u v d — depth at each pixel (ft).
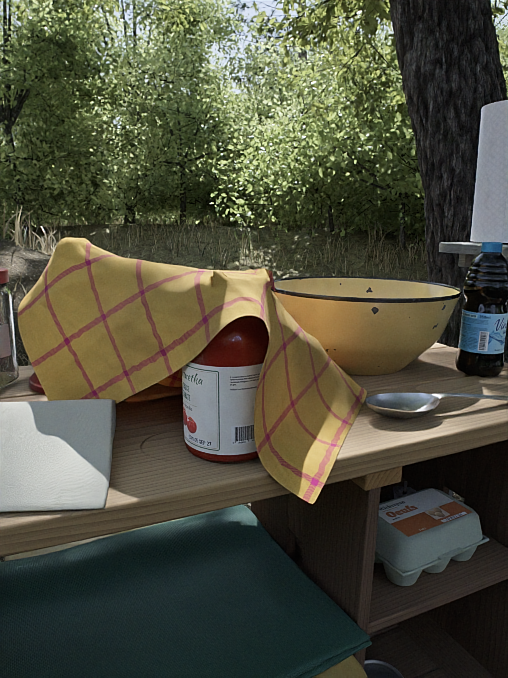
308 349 1.488
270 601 1.843
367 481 1.390
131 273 1.338
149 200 29.682
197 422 1.250
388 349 1.882
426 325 1.871
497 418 1.590
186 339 1.219
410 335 1.863
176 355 1.244
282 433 1.309
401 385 1.929
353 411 1.608
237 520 2.275
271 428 1.269
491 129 2.686
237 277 1.195
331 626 1.718
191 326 1.207
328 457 1.305
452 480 2.550
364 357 1.923
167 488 1.146
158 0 23.264
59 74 29.737
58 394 1.516
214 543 2.145
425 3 6.861
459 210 7.053
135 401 1.710
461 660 2.510
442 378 2.021
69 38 27.070
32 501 1.050
